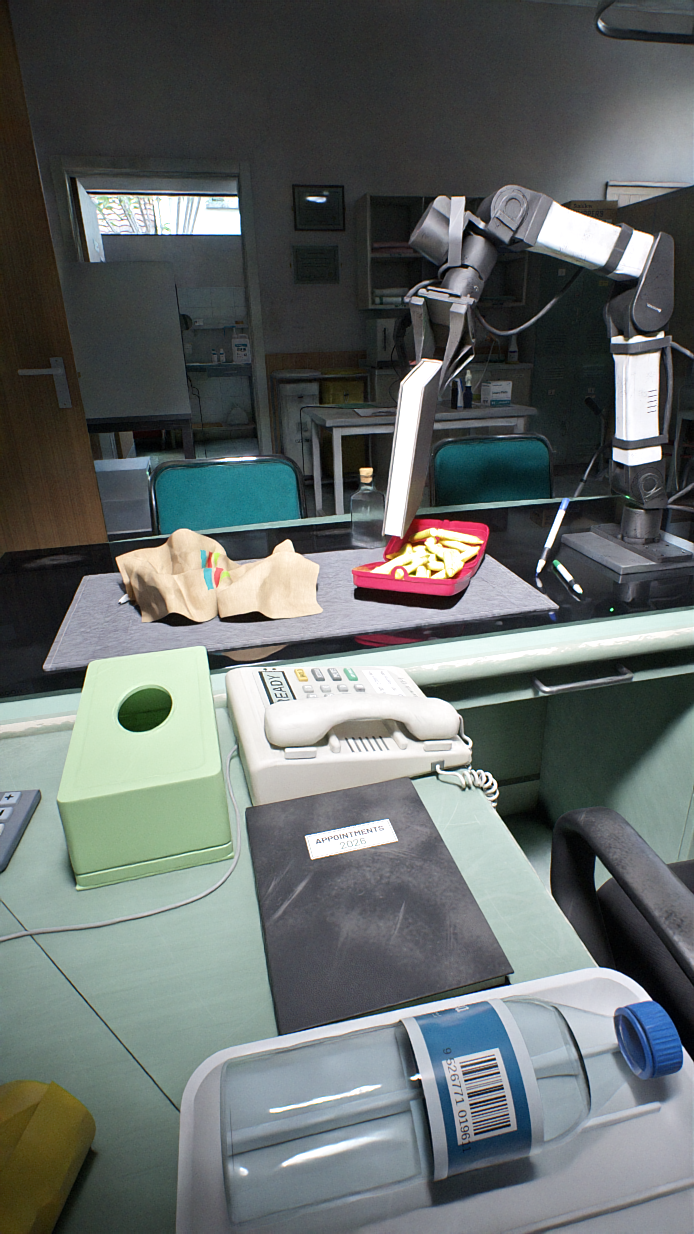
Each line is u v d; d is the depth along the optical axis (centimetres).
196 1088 34.2
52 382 244.5
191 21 399.1
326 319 482.4
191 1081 34.5
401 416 83.5
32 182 220.8
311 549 120.4
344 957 41.8
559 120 468.9
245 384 757.0
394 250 448.1
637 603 93.0
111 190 657.2
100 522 268.6
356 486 516.7
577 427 513.9
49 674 77.7
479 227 88.5
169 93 409.8
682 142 495.0
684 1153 32.5
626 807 124.9
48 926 46.6
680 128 490.8
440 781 60.5
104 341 291.4
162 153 420.6
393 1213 30.6
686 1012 69.5
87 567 114.2
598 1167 32.0
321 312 479.7
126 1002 41.1
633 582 100.6
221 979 42.4
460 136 457.7
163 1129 34.4
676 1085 34.7
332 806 55.2
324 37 417.8
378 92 436.2
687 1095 34.0
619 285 99.5
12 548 261.4
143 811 48.3
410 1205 30.8
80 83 397.7
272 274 462.5
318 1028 37.0
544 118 466.1
